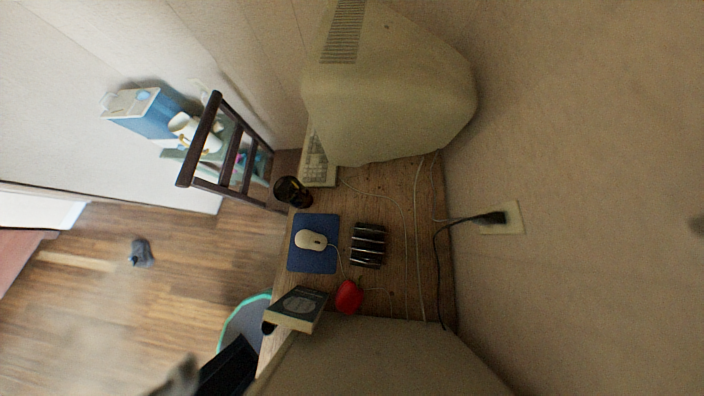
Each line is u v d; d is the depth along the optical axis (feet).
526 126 0.919
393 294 1.476
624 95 0.549
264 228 4.238
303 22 1.689
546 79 0.817
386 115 1.035
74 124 2.072
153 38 1.931
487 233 1.153
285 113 3.124
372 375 0.773
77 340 3.580
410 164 1.919
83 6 1.647
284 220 4.278
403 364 0.856
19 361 3.498
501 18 1.128
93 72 2.187
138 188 2.784
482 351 1.110
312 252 1.640
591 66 0.641
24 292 4.050
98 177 2.318
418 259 1.546
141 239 4.260
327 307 1.475
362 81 0.806
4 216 3.693
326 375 0.754
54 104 1.913
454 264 1.555
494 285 1.067
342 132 1.150
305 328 0.954
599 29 0.618
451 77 1.062
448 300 1.428
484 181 1.240
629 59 0.539
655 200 0.476
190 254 4.122
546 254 0.773
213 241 4.203
